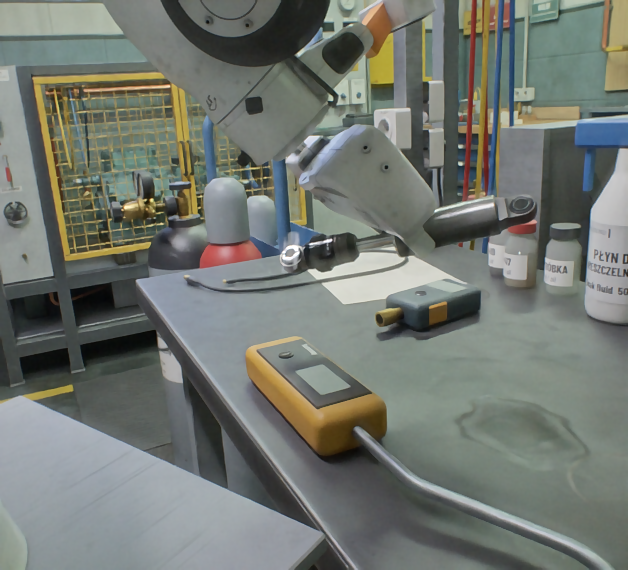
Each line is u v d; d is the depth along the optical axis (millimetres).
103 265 2773
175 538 354
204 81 440
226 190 1227
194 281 898
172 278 951
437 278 861
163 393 2463
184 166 2660
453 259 956
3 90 2366
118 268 2710
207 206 1245
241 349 660
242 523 363
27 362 2872
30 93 2405
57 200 2514
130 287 2957
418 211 424
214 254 1257
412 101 1118
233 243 1260
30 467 435
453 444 457
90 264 2806
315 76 440
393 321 676
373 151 416
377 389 550
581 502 385
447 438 466
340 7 3508
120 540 355
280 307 786
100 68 2491
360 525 378
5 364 2865
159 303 833
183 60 429
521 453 441
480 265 914
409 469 431
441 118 1133
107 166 2873
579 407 498
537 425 473
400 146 1109
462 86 4260
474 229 502
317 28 343
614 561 337
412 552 353
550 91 3602
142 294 906
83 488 407
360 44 457
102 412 2337
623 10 3079
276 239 1590
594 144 649
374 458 446
